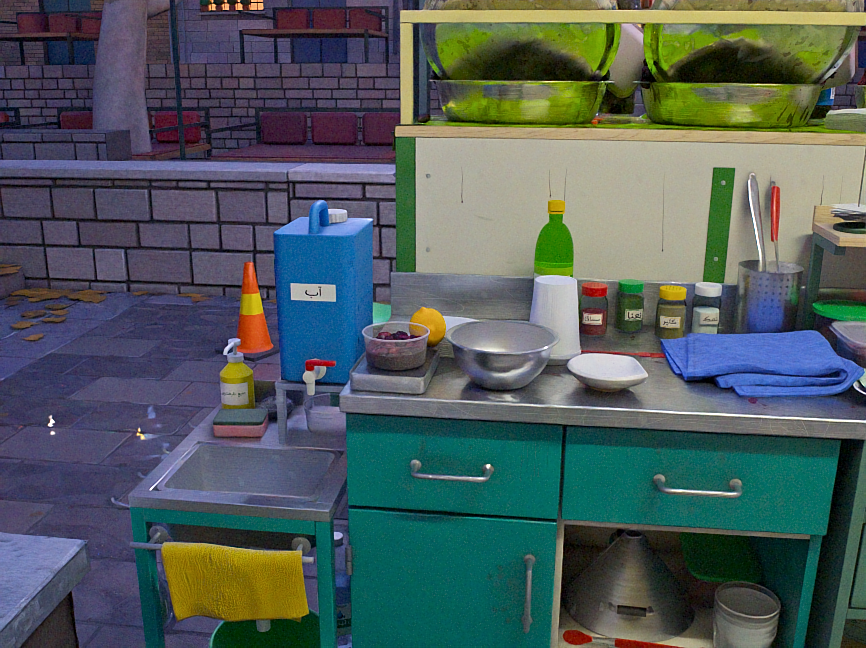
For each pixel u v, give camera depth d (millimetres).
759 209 1558
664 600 1479
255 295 4184
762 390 1268
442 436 1279
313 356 1520
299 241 1461
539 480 1279
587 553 1721
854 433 1176
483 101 1675
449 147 1634
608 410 1215
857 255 1589
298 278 1481
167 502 1368
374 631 1394
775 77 1628
